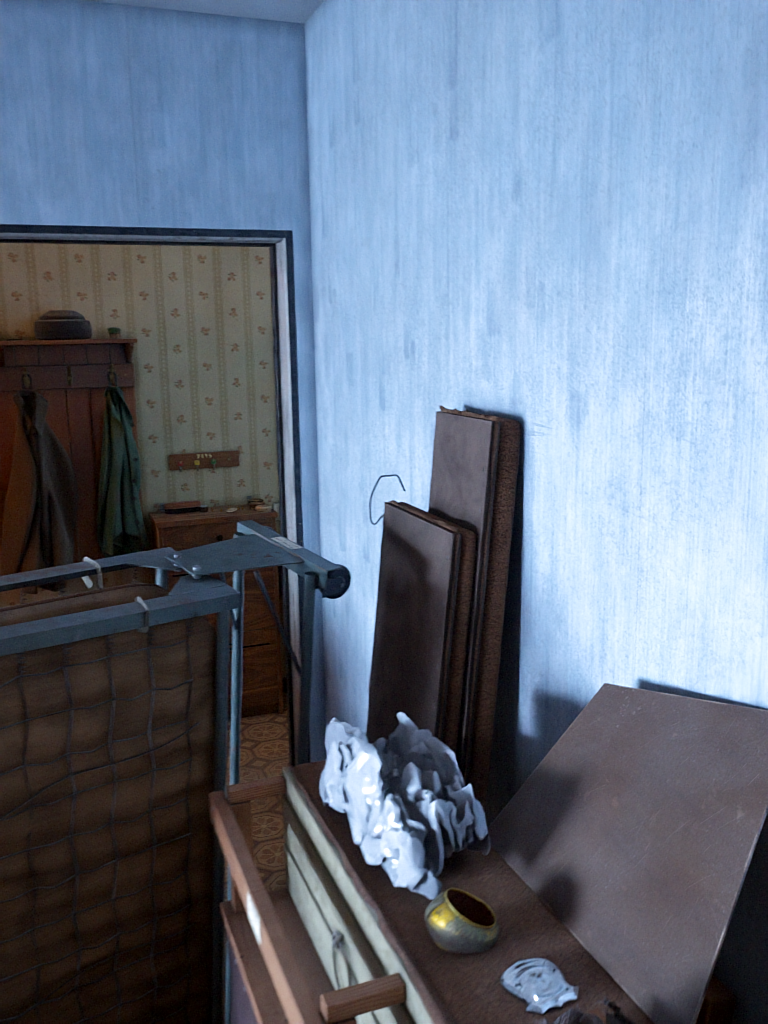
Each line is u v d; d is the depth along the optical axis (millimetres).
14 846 1373
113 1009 1558
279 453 2765
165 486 4270
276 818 3435
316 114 2446
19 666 1296
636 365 1250
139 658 1415
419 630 1662
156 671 1436
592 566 1391
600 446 1345
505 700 1697
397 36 1908
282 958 1067
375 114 2056
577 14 1310
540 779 1252
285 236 2554
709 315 1109
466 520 1606
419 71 1821
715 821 1014
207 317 4210
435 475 1729
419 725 1653
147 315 4115
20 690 1313
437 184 1787
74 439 4080
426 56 1786
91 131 2335
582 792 1182
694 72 1099
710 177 1088
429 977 994
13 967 1427
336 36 2252
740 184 1044
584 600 1419
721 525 1119
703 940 936
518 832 1218
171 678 1460
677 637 1216
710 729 1099
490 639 1590
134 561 1565
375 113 2056
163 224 2434
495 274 1599
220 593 1454
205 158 2444
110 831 1464
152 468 4235
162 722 1475
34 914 1415
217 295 4209
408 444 2034
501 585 1580
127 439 4038
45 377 3978
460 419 1633
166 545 4046
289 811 1446
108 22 2307
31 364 3966
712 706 1119
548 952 1029
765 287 1022
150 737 1455
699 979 913
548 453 1483
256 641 4270
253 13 2392
